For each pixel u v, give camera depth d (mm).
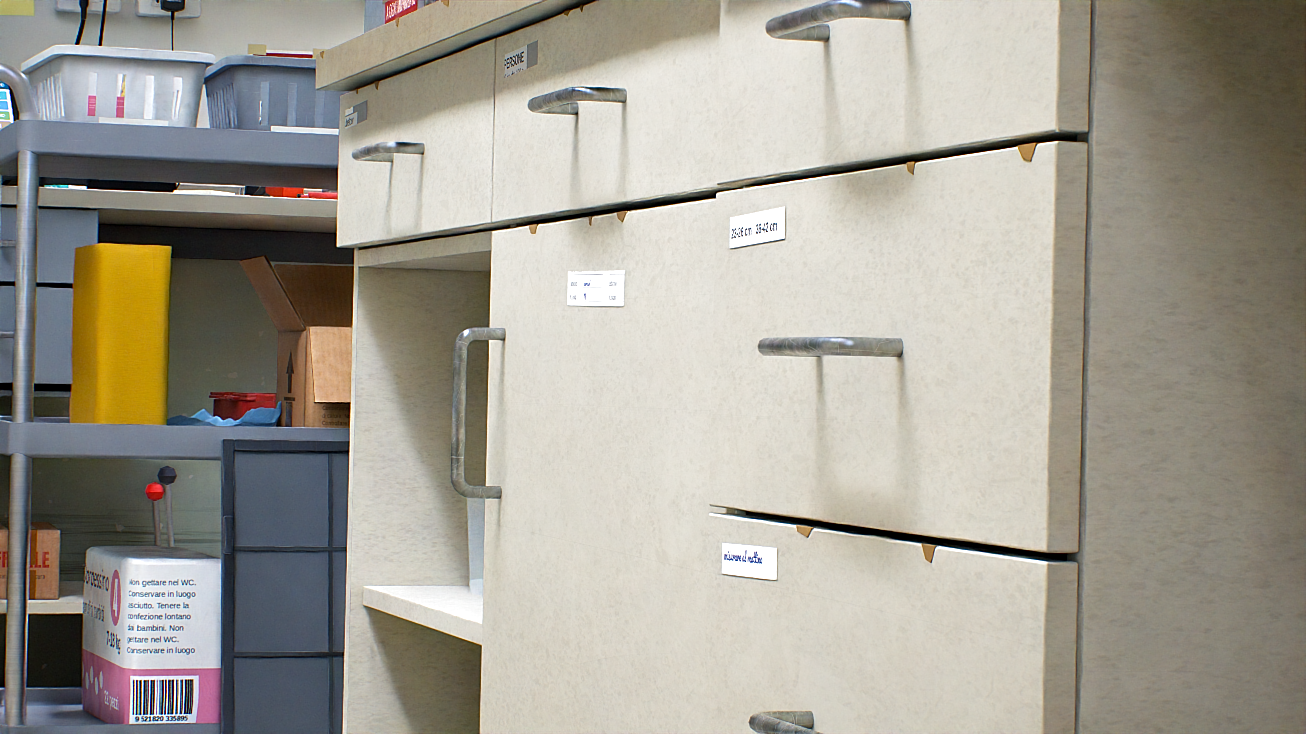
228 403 5443
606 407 2061
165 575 3724
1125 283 1381
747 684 1731
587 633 2090
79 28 5632
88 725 3632
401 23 2548
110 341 3697
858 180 1592
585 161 2121
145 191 5245
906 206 1531
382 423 2870
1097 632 1376
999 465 1420
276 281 3830
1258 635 1403
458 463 2293
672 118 1944
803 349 1556
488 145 2365
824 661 1621
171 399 5769
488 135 2366
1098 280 1376
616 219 2051
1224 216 1397
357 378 2863
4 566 5187
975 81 1456
